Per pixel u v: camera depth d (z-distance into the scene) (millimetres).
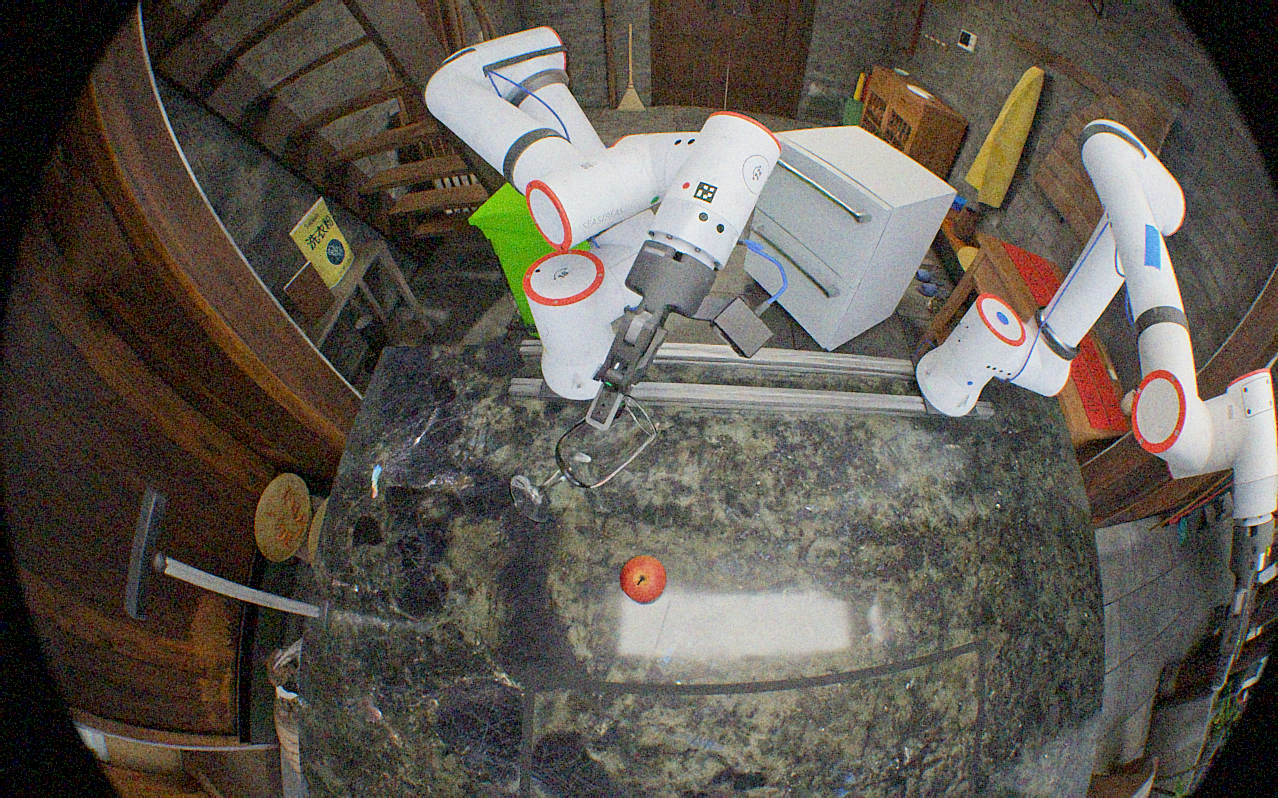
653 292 340
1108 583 1147
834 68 2793
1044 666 442
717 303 360
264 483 1164
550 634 543
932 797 361
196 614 678
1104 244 324
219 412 797
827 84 2962
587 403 736
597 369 661
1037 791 290
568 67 2948
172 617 552
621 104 3310
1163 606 932
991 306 543
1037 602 512
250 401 687
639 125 3167
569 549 609
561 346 600
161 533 595
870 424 712
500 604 562
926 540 599
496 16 2160
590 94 3350
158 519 215
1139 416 198
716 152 314
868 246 1250
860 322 1769
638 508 642
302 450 952
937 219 1355
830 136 1390
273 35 578
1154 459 572
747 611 560
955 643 503
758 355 751
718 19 2560
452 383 761
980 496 632
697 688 504
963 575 561
